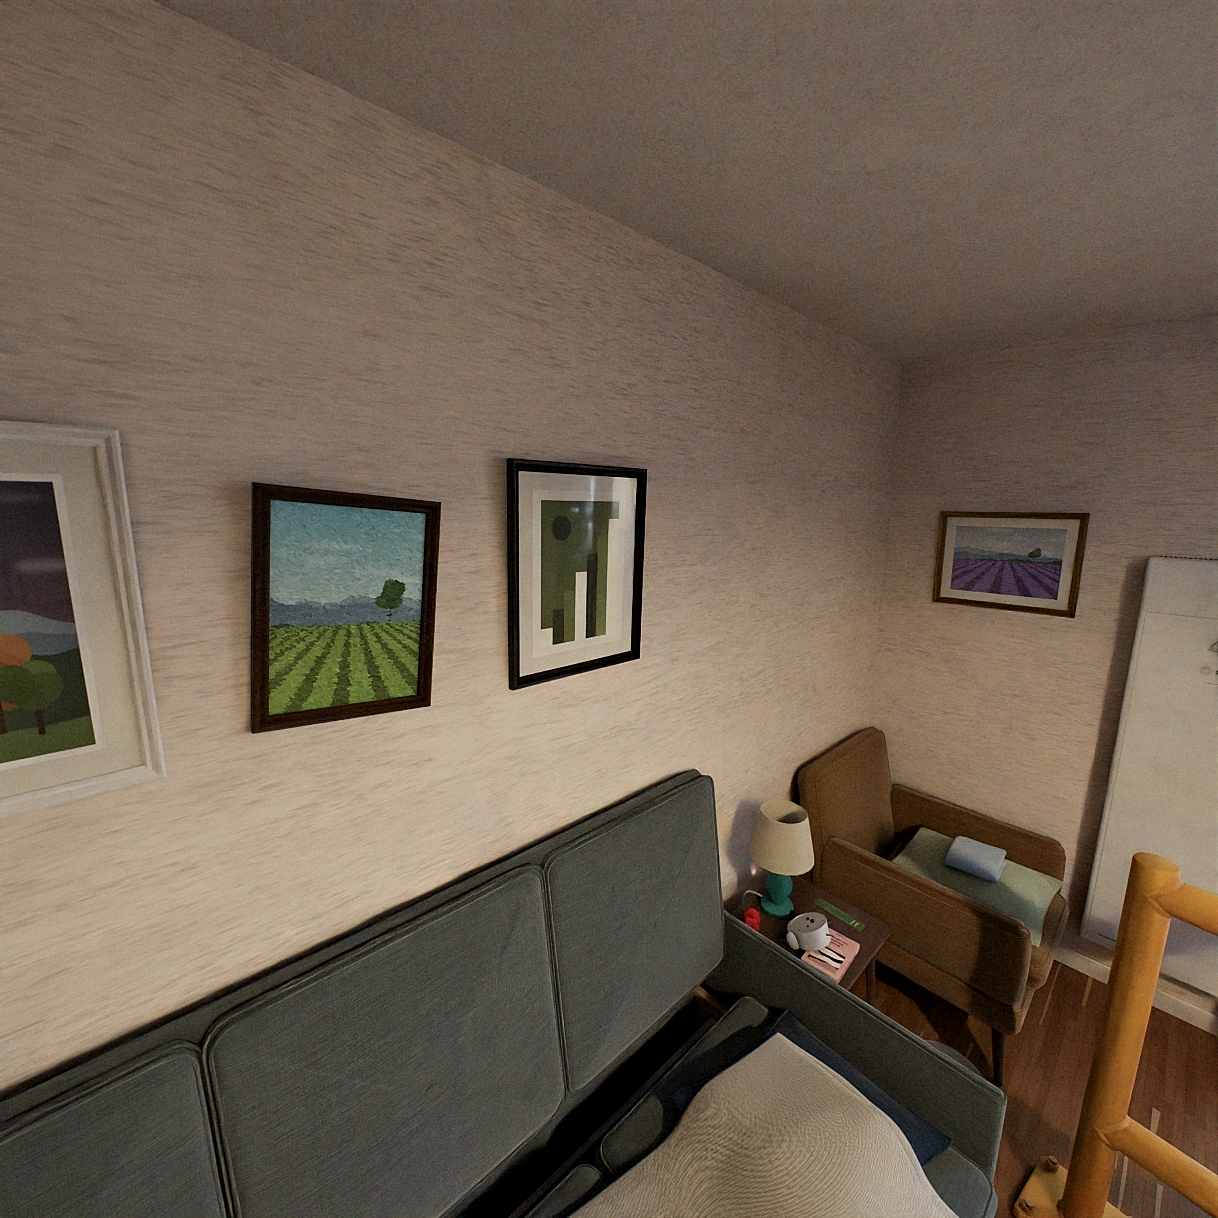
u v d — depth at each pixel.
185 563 0.786
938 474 2.349
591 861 1.280
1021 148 0.958
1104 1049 1.253
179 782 0.814
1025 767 2.225
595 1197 1.078
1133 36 0.719
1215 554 1.761
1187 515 1.800
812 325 1.858
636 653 1.447
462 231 0.998
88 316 0.683
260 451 0.831
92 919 0.763
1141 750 1.876
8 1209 0.635
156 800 0.797
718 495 1.623
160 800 0.801
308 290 0.845
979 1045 1.847
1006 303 1.683
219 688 0.834
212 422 0.786
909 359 2.327
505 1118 1.096
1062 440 2.024
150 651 0.771
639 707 1.506
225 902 0.876
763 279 1.540
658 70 0.801
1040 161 0.993
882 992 2.061
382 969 0.950
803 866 1.703
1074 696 2.081
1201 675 1.746
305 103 0.808
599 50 0.766
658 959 1.408
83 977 0.763
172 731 0.801
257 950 0.918
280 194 0.803
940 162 1.005
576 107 0.879
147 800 0.790
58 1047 0.752
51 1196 0.660
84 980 0.764
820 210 1.178
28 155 0.628
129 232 0.698
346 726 0.973
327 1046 0.876
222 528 0.811
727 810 1.891
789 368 1.795
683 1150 1.147
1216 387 1.717
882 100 0.853
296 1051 0.849
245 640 0.850
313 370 0.865
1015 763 2.250
